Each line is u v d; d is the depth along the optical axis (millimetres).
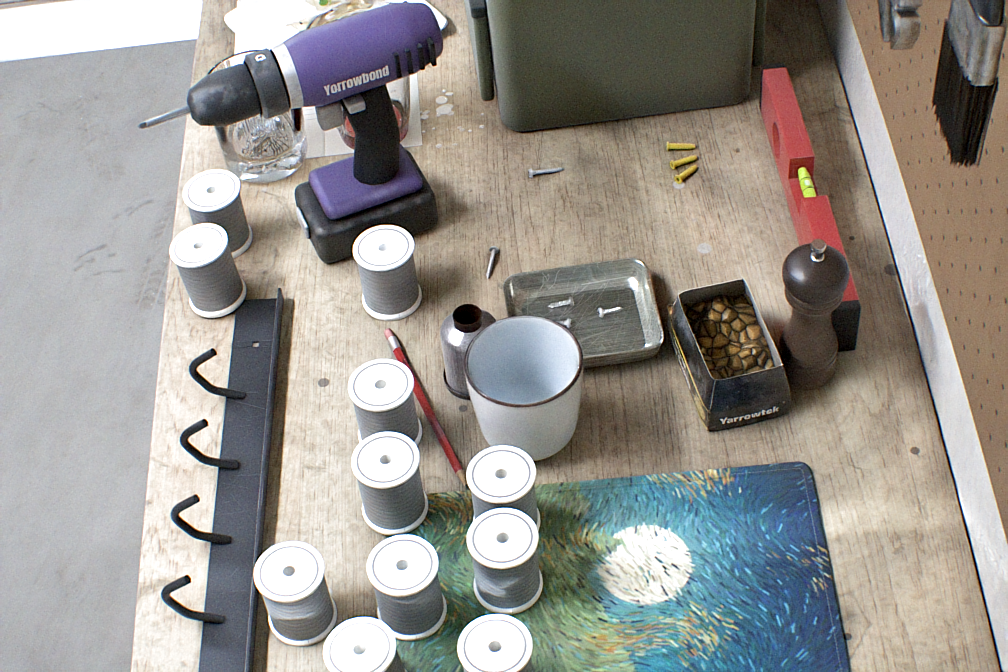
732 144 1511
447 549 1244
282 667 1188
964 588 1191
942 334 1265
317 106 1357
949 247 1118
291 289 1430
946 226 1122
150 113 2933
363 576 1235
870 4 1291
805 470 1268
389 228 1382
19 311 2640
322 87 1310
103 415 2487
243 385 1359
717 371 1316
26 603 2273
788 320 1370
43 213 2785
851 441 1285
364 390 1271
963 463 1229
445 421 1326
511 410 1224
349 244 1433
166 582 1242
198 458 1293
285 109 1318
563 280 1402
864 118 1484
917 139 1182
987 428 1056
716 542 1231
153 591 1237
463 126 1550
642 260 1425
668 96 1523
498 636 1120
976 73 807
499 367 1303
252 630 1194
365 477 1214
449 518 1262
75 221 2767
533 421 1234
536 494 1271
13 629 2245
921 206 1189
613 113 1531
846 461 1273
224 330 1405
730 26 1469
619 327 1374
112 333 2594
